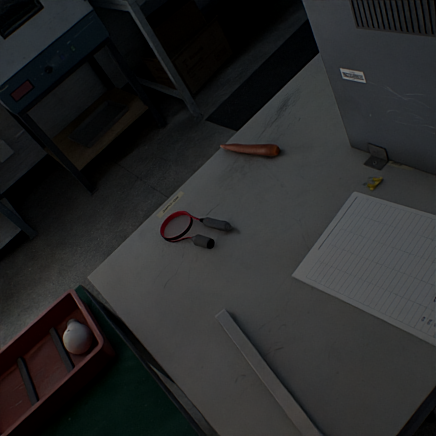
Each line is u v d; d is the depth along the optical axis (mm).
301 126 1109
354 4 691
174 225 1088
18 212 3023
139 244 1101
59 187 2992
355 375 700
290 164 1045
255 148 1095
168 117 2940
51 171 3156
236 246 964
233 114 2639
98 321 1003
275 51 2863
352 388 691
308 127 1096
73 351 925
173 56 2786
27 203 3045
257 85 2717
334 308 782
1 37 2184
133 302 993
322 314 785
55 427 881
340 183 947
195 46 2843
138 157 2804
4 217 2831
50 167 3141
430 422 1300
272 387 725
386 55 722
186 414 802
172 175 2542
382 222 842
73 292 1011
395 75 740
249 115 2568
